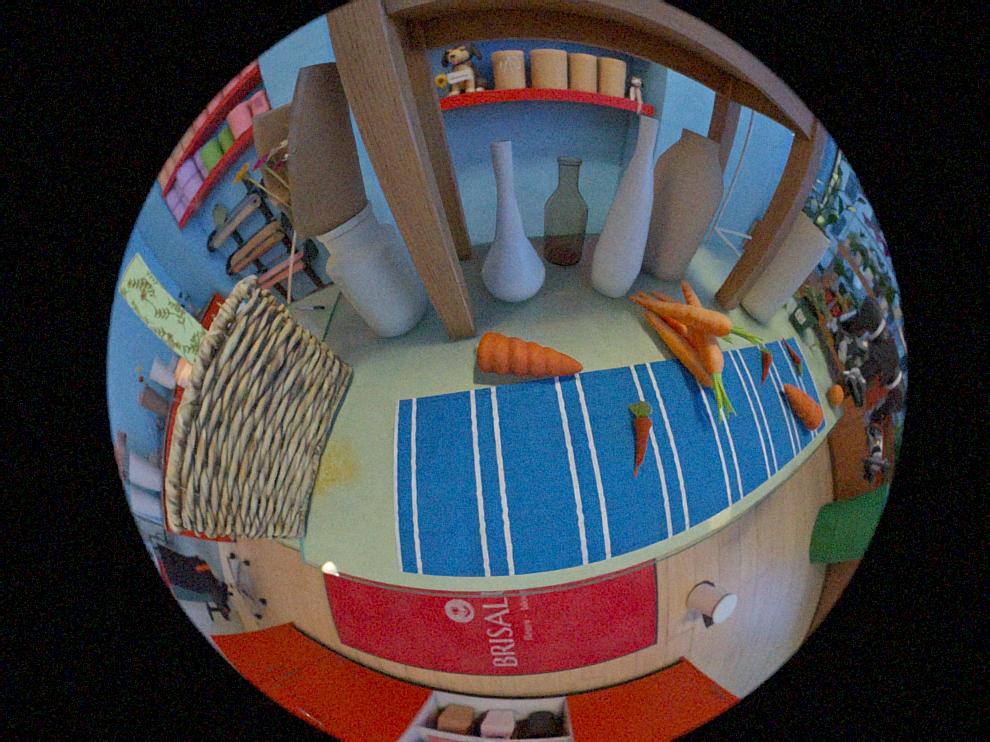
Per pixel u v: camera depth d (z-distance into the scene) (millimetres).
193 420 97
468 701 418
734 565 680
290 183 126
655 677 362
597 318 396
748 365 316
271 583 738
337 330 446
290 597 720
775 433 251
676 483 257
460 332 376
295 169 116
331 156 133
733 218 1107
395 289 329
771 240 196
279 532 199
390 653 631
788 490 765
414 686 462
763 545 662
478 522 265
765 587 476
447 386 363
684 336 328
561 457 294
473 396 342
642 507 251
